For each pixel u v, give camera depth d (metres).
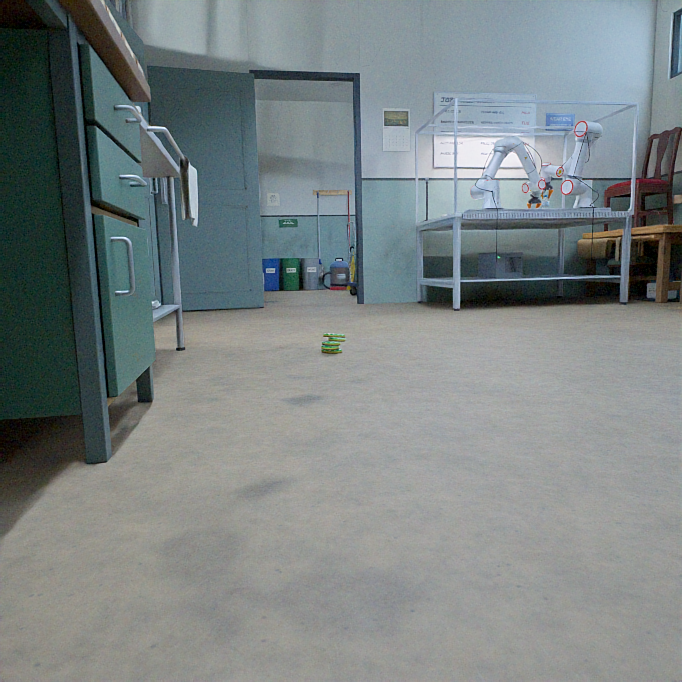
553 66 5.230
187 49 4.703
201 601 0.626
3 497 0.929
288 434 1.239
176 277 2.504
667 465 1.000
